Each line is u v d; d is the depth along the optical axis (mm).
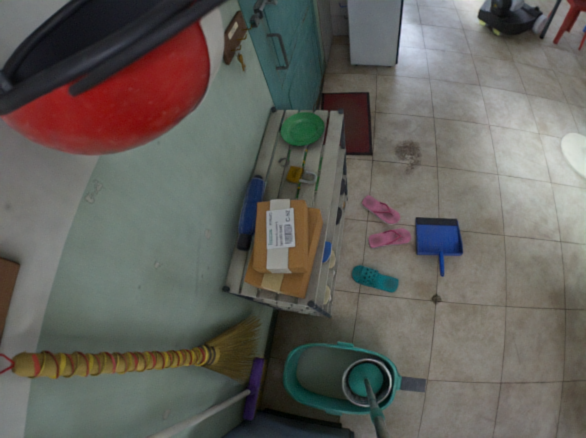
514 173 1514
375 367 1133
